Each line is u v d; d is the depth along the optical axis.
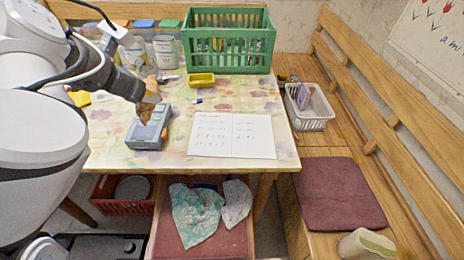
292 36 1.700
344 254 0.714
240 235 0.770
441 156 0.689
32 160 0.133
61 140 0.153
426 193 0.734
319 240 0.782
